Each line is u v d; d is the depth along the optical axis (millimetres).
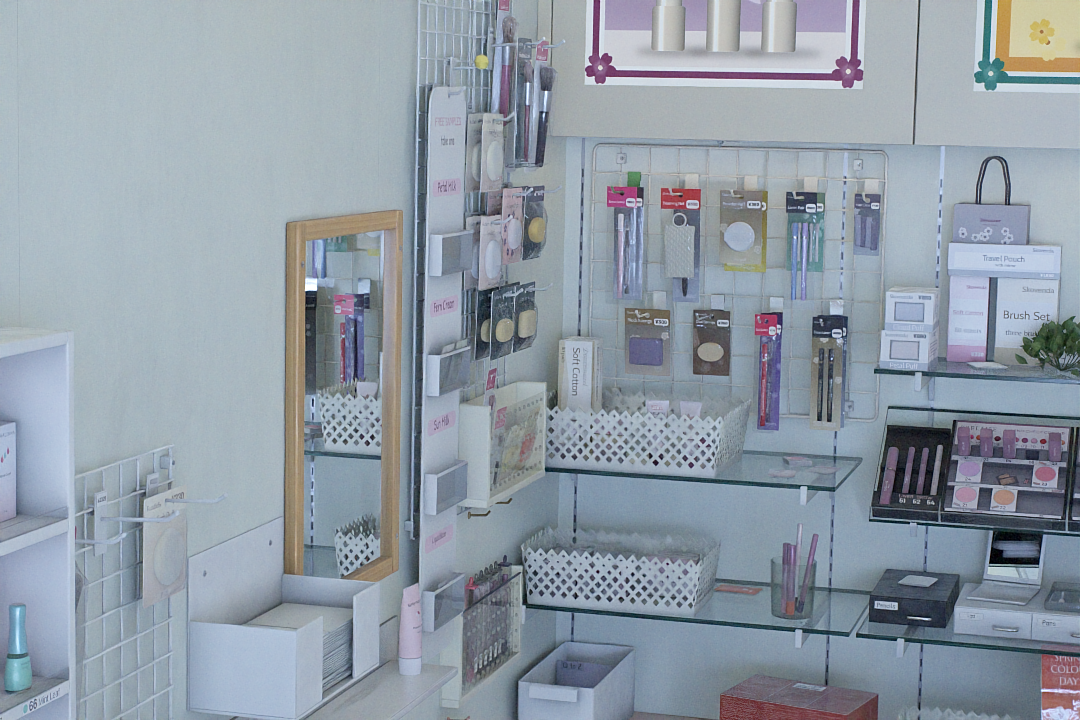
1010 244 3436
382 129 2839
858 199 3499
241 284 2435
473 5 3142
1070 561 3527
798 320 3613
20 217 1962
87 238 2085
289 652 2311
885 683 3637
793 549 3411
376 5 2794
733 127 3415
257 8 2437
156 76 2207
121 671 2178
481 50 3190
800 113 3383
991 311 3520
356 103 2745
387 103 2852
